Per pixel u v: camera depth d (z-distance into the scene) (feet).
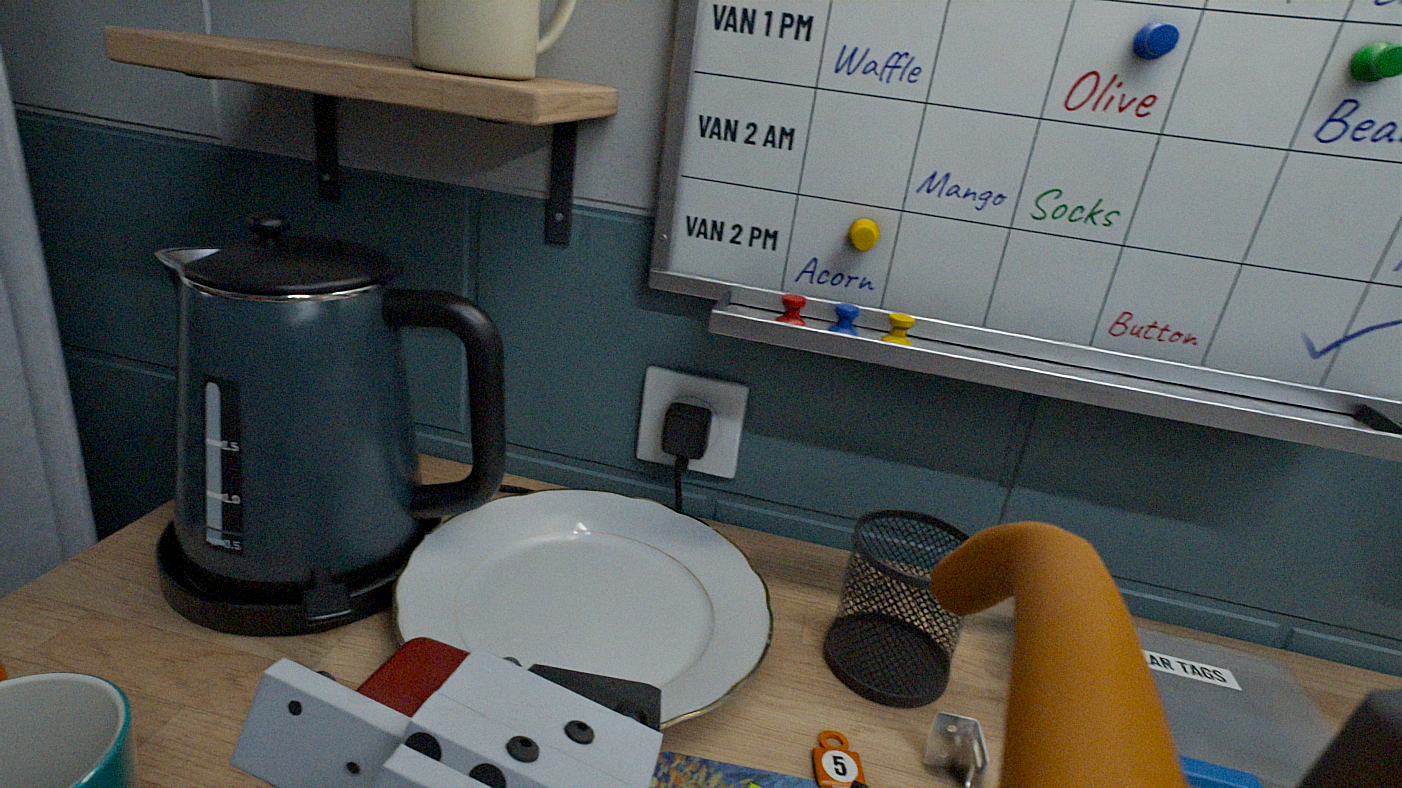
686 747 1.474
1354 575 1.906
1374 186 1.590
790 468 2.137
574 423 2.237
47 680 1.069
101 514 2.787
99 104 2.224
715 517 2.243
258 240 1.639
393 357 1.658
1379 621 1.931
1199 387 1.777
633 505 2.095
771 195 1.854
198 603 1.580
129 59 1.586
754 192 1.860
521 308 2.150
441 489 1.781
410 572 1.711
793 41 1.730
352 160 2.116
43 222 2.407
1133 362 1.788
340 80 1.502
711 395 2.080
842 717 1.591
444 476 2.257
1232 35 1.555
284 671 0.483
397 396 1.686
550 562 1.914
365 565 1.682
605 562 1.945
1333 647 1.979
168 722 1.389
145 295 2.418
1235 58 1.567
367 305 1.560
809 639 1.799
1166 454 1.905
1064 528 2.025
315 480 1.562
